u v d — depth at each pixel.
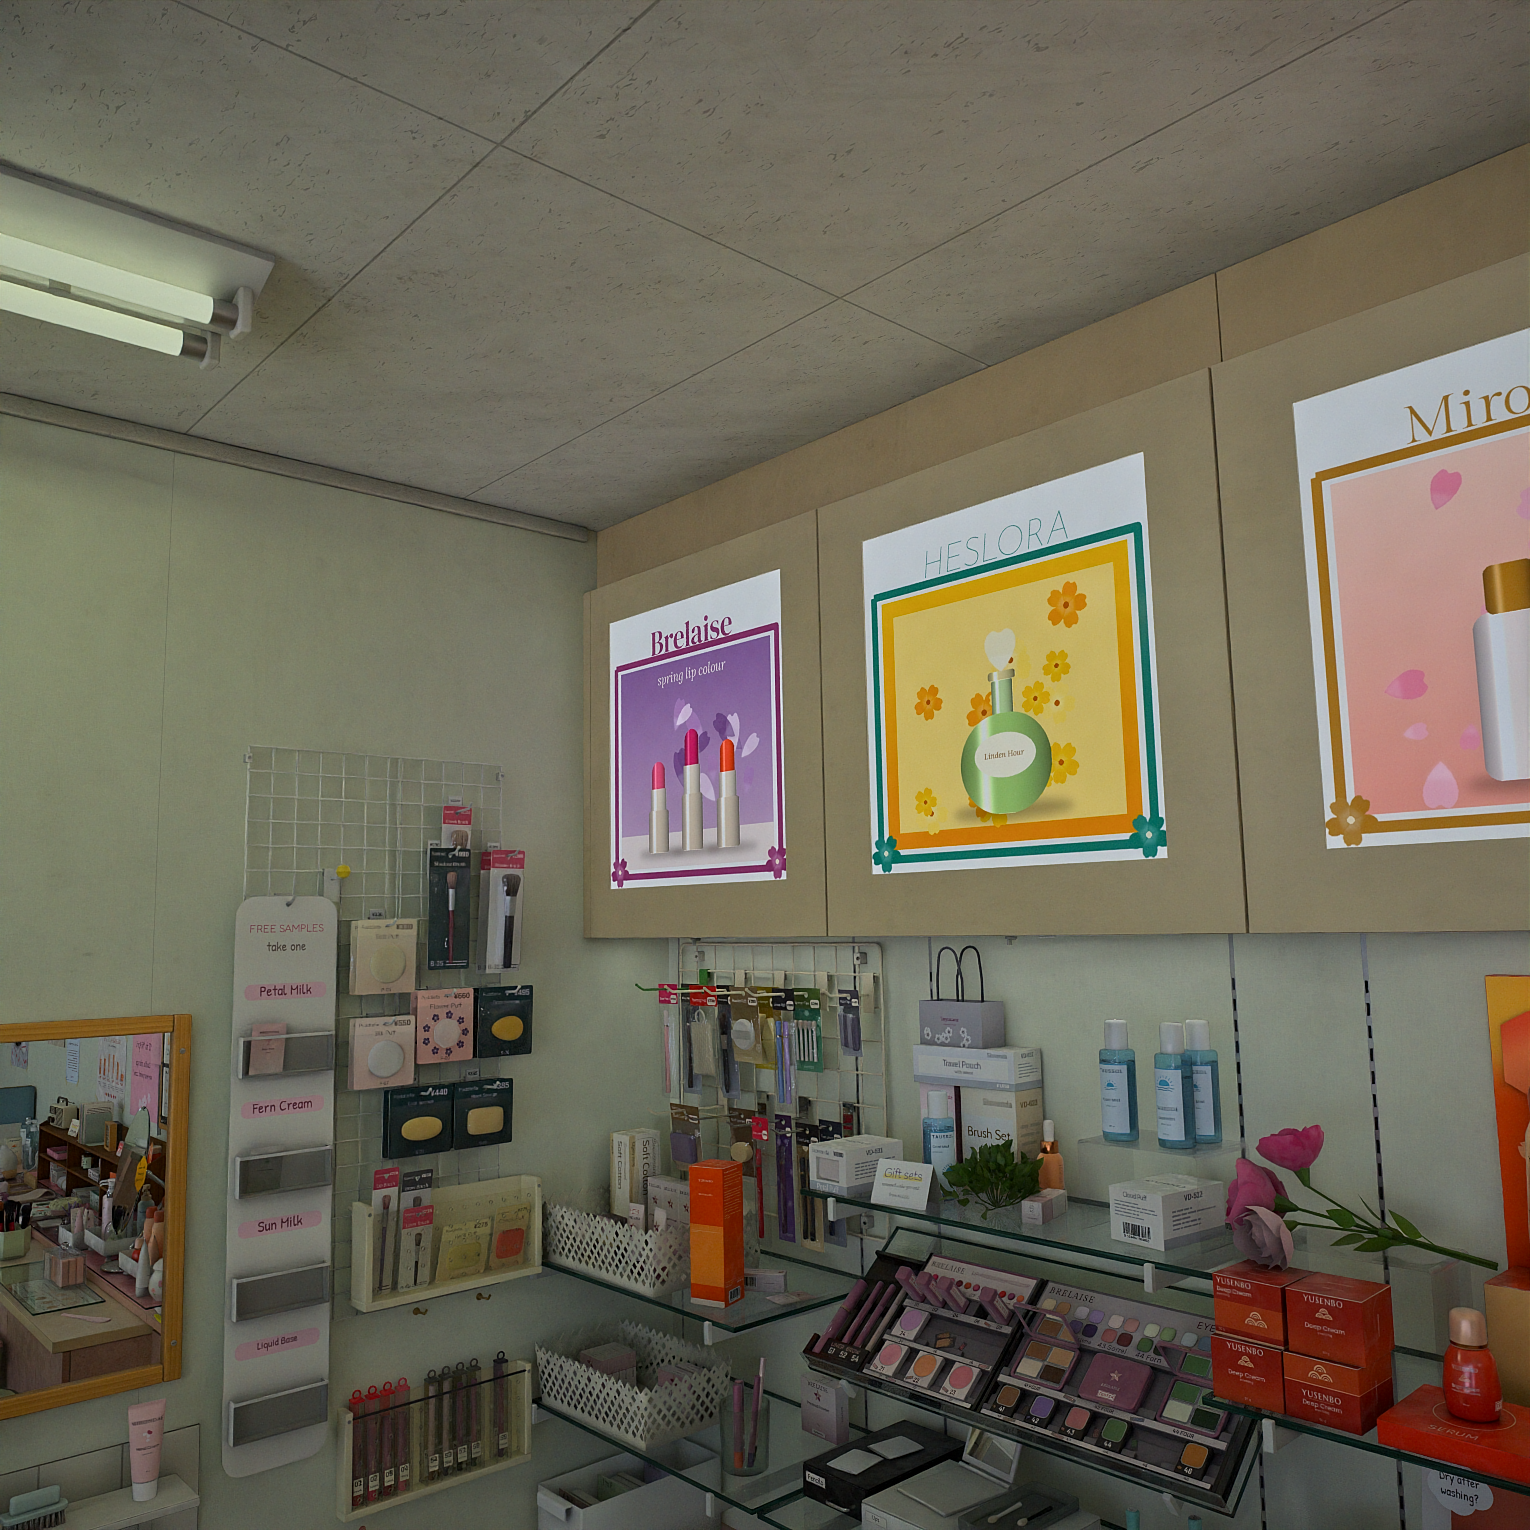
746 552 1.951
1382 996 1.381
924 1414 1.814
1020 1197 1.640
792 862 1.825
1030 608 1.547
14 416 1.680
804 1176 1.872
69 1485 1.589
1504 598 1.147
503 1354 2.006
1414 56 1.059
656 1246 1.832
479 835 2.095
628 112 1.121
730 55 1.048
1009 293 1.462
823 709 1.799
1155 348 1.468
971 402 1.672
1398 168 1.222
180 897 1.765
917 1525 1.494
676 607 2.084
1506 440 1.155
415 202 1.254
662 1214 1.909
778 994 1.935
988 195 1.261
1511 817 1.130
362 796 1.963
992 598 1.592
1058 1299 1.559
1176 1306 1.536
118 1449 1.631
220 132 1.134
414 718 2.037
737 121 1.136
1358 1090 1.393
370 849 1.963
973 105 1.119
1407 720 1.204
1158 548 1.414
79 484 1.731
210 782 1.809
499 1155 2.043
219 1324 1.738
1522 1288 1.163
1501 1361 1.169
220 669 1.836
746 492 2.008
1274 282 1.363
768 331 1.546
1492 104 1.124
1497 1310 1.175
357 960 1.875
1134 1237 1.404
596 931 2.181
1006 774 1.557
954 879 1.599
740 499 2.018
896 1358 1.605
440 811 2.051
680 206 1.271
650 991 2.297
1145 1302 1.491
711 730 1.993
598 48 1.037
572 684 2.252
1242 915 1.310
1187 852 1.361
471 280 1.409
